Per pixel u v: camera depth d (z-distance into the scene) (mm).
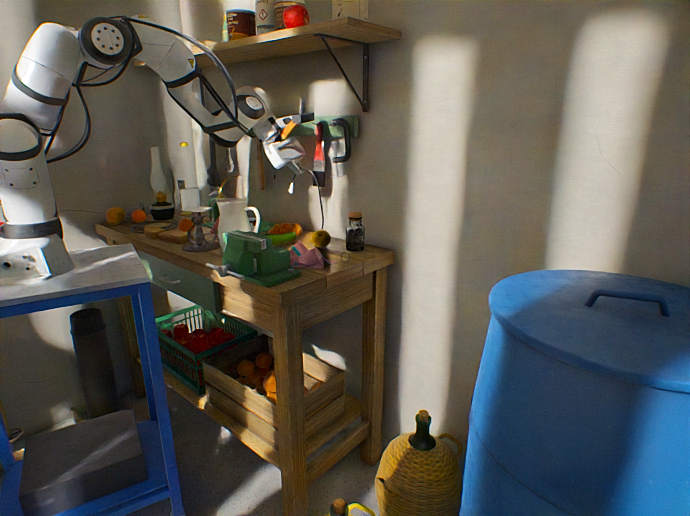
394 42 1291
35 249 1082
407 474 1276
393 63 1309
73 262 1234
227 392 1581
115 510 1248
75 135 1747
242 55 1556
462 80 1182
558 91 1035
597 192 1030
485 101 1154
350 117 1420
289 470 1316
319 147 1517
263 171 1766
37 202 1072
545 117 1067
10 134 955
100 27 1011
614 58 949
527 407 709
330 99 1503
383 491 1330
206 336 2087
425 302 1433
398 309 1516
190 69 1196
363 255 1393
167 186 2077
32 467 1250
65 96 1082
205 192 2169
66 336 1871
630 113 953
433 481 1259
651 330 699
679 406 581
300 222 1751
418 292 1442
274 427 1435
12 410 1773
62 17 1638
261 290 1145
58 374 1878
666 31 882
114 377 1942
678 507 609
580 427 644
